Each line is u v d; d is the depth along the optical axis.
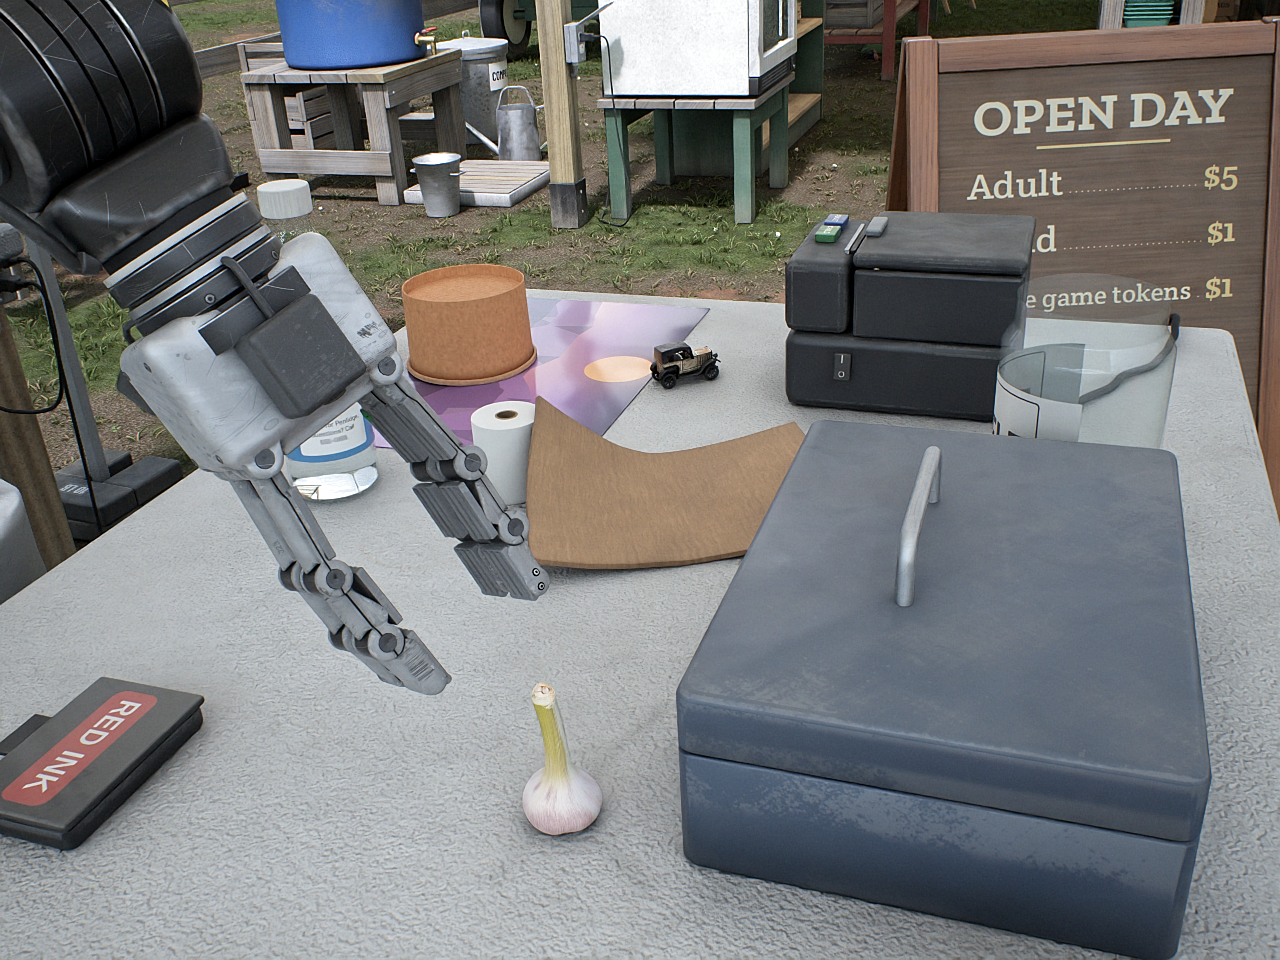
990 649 0.503
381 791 0.583
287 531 0.471
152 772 0.601
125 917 0.520
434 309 1.018
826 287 0.911
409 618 0.719
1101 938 0.472
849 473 0.654
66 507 2.359
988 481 0.637
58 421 2.947
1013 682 0.483
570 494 0.800
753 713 0.480
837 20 6.843
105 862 0.550
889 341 0.917
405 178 4.777
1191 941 0.479
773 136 4.605
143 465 2.479
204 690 0.665
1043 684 0.481
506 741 0.612
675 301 1.217
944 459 0.663
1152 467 0.641
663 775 0.583
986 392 0.906
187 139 0.452
